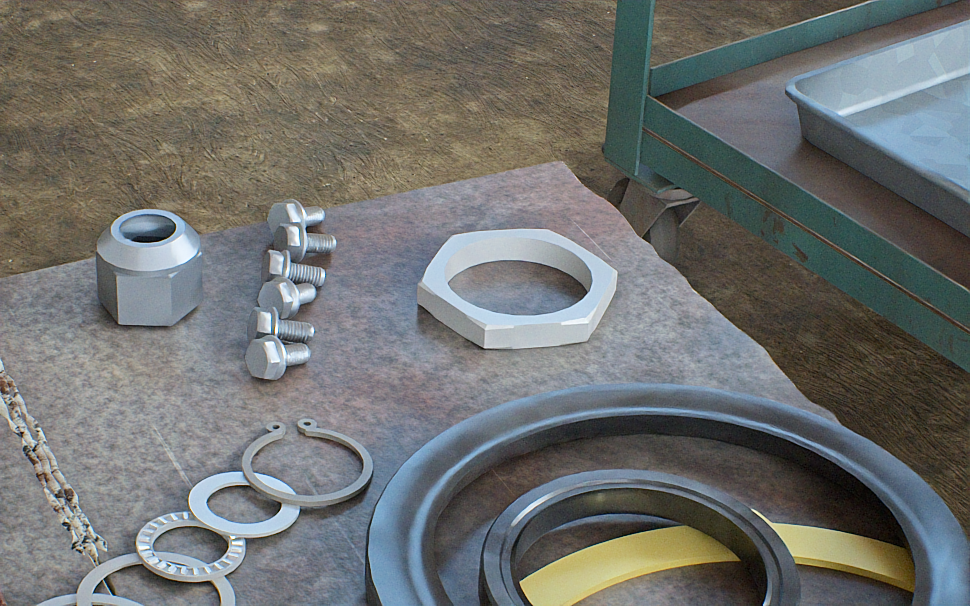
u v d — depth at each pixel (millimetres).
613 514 583
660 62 2057
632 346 650
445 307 650
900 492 579
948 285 1425
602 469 599
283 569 556
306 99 1956
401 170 1859
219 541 564
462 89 1988
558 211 712
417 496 568
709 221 1818
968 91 1702
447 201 713
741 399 613
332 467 593
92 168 1834
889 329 1698
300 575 555
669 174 1619
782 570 550
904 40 1781
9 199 1785
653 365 642
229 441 600
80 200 1790
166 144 1875
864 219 1532
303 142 1890
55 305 650
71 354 629
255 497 580
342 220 700
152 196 1801
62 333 638
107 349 633
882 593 561
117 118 1909
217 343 638
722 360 646
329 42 2053
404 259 683
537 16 2125
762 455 608
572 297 670
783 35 1728
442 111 1951
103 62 1997
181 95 1951
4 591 541
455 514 579
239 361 632
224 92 1959
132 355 631
